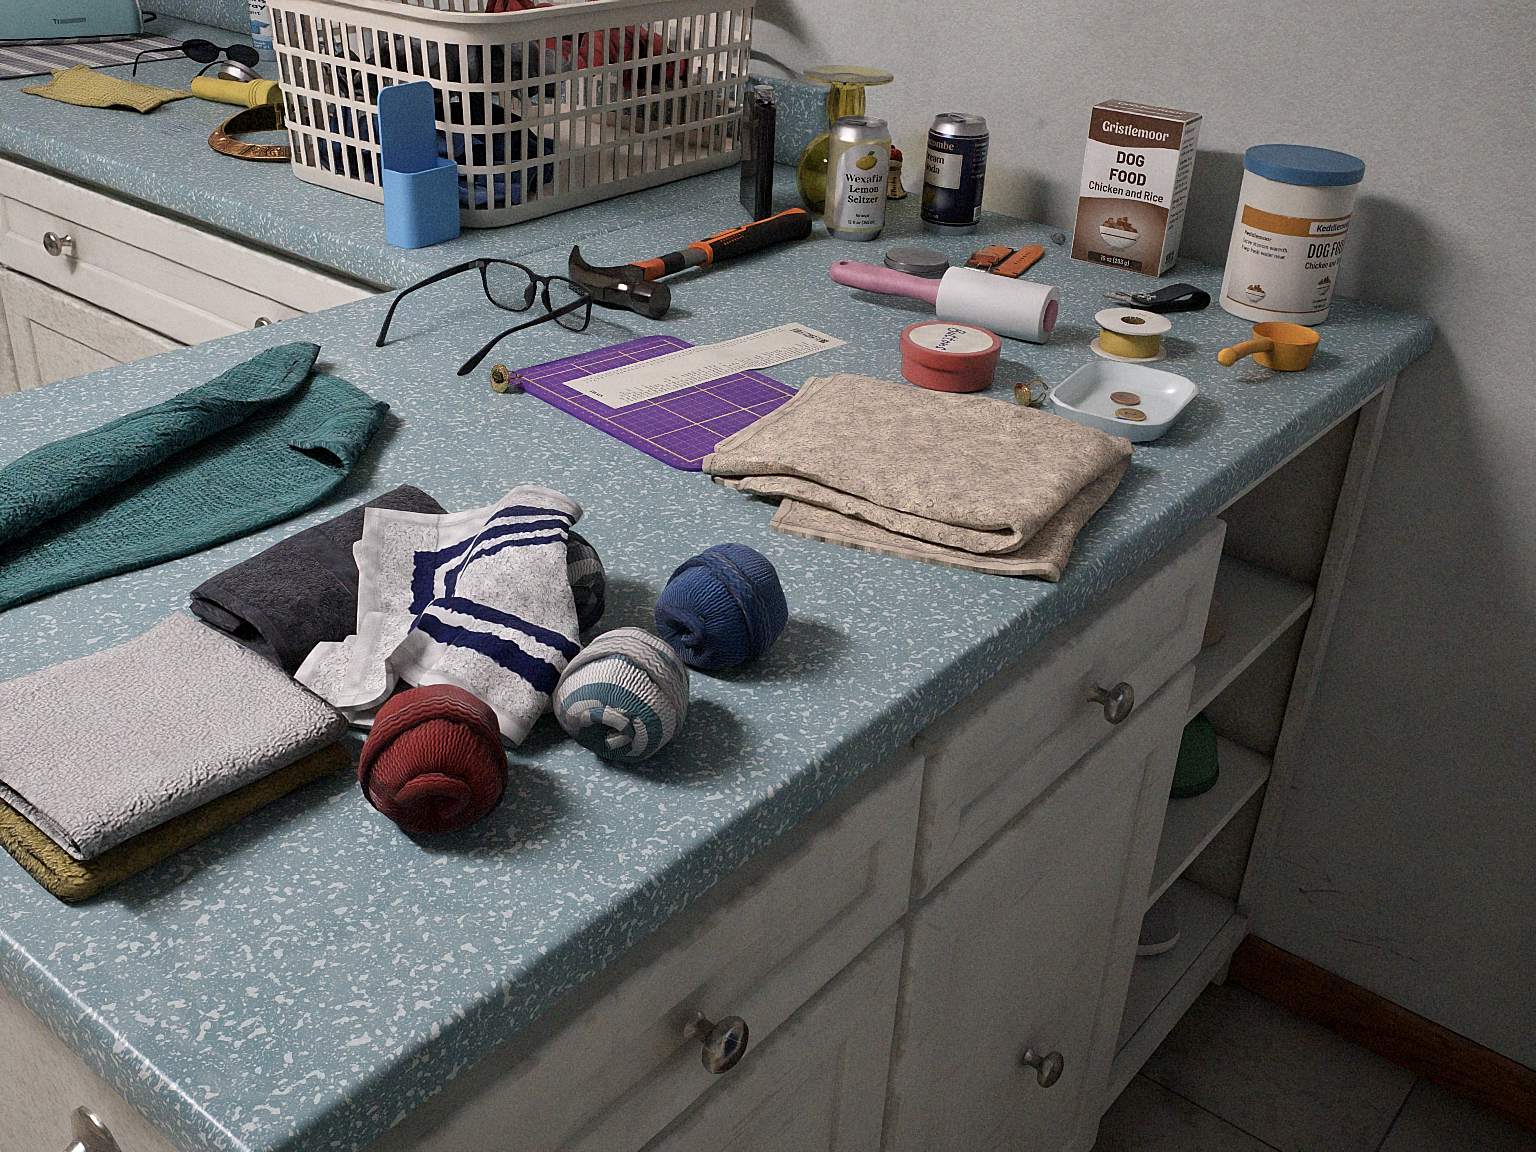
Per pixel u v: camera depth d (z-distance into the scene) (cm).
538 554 85.6
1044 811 111.4
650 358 130.3
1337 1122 177.0
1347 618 170.6
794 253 160.2
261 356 120.5
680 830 74.6
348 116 172.4
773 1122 93.6
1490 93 143.1
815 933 89.7
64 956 65.1
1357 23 148.3
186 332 186.9
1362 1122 177.2
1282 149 146.8
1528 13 138.9
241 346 128.9
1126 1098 178.7
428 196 154.0
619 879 71.2
